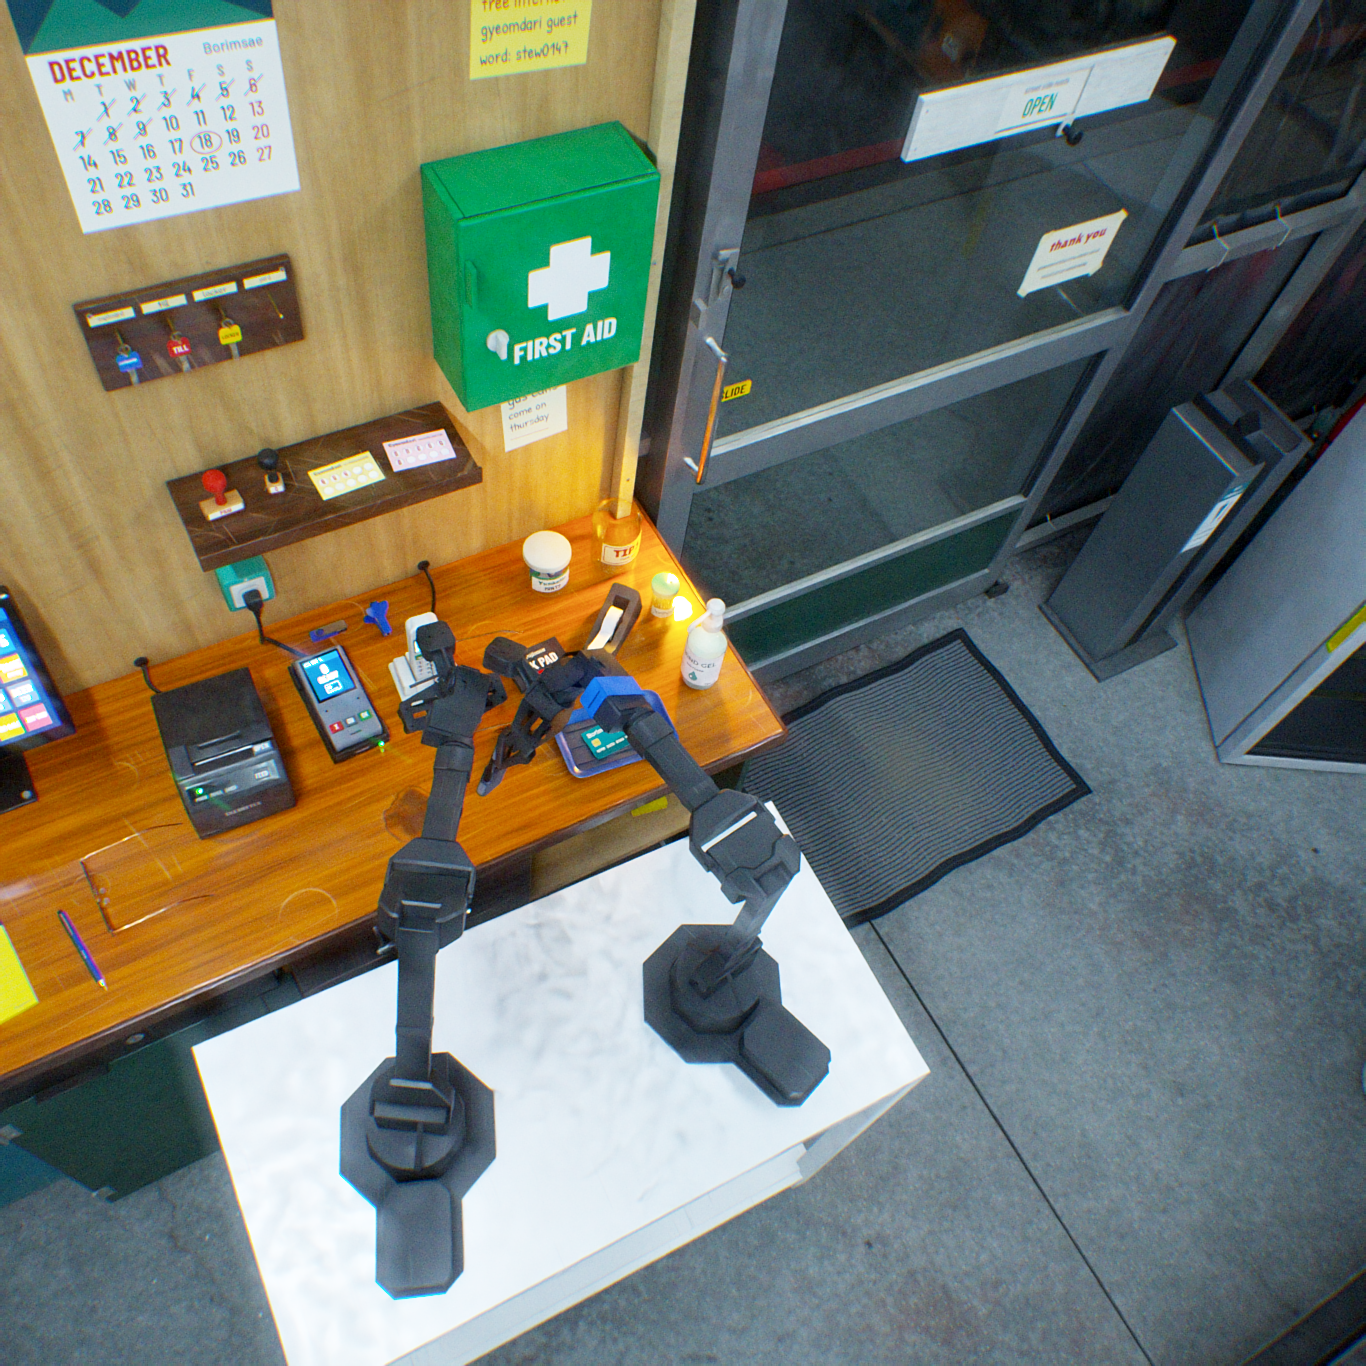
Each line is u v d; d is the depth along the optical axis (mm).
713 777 2246
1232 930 2873
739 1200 2284
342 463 1654
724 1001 1647
